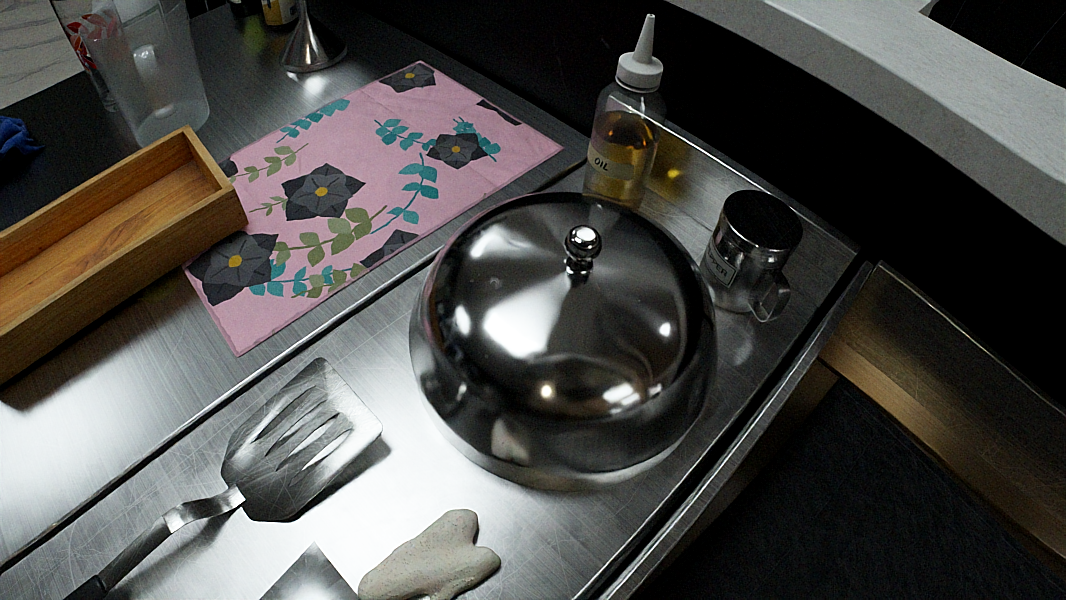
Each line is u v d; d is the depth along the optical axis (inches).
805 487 15.85
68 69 94.85
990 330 15.79
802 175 18.82
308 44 27.38
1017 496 15.52
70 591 12.45
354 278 19.79
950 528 14.92
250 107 25.95
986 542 14.59
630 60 17.82
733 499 15.76
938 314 15.54
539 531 15.01
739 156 20.43
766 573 14.27
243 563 13.73
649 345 14.26
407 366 17.86
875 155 16.21
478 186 22.95
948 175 14.52
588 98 24.40
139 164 20.71
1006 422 15.09
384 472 15.73
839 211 18.43
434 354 15.11
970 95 13.00
